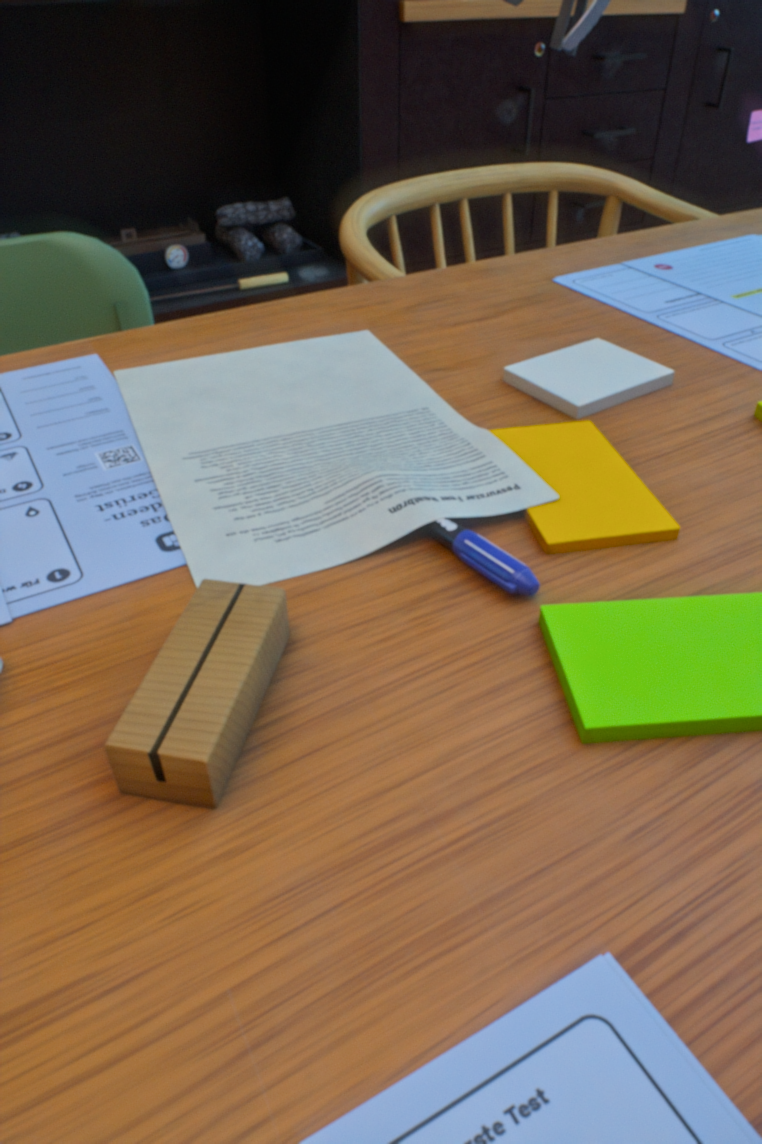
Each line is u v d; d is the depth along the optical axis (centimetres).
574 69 186.8
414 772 32.0
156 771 29.8
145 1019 24.6
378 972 25.7
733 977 25.5
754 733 33.5
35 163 181.7
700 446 52.6
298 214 205.4
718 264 82.2
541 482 47.4
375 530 44.1
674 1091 22.8
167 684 31.8
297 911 27.4
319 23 168.9
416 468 49.1
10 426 54.7
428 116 174.7
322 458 51.3
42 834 29.7
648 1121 22.2
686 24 195.7
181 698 31.5
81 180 188.5
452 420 55.2
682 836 29.6
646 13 186.7
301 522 45.6
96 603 40.2
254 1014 24.7
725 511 46.6
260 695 34.5
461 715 34.4
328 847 29.3
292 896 27.8
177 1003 24.9
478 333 67.8
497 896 27.8
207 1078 23.3
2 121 174.2
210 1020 24.5
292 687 35.7
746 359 63.5
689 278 78.6
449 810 30.6
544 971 25.7
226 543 43.9
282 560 42.9
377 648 37.6
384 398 58.0
